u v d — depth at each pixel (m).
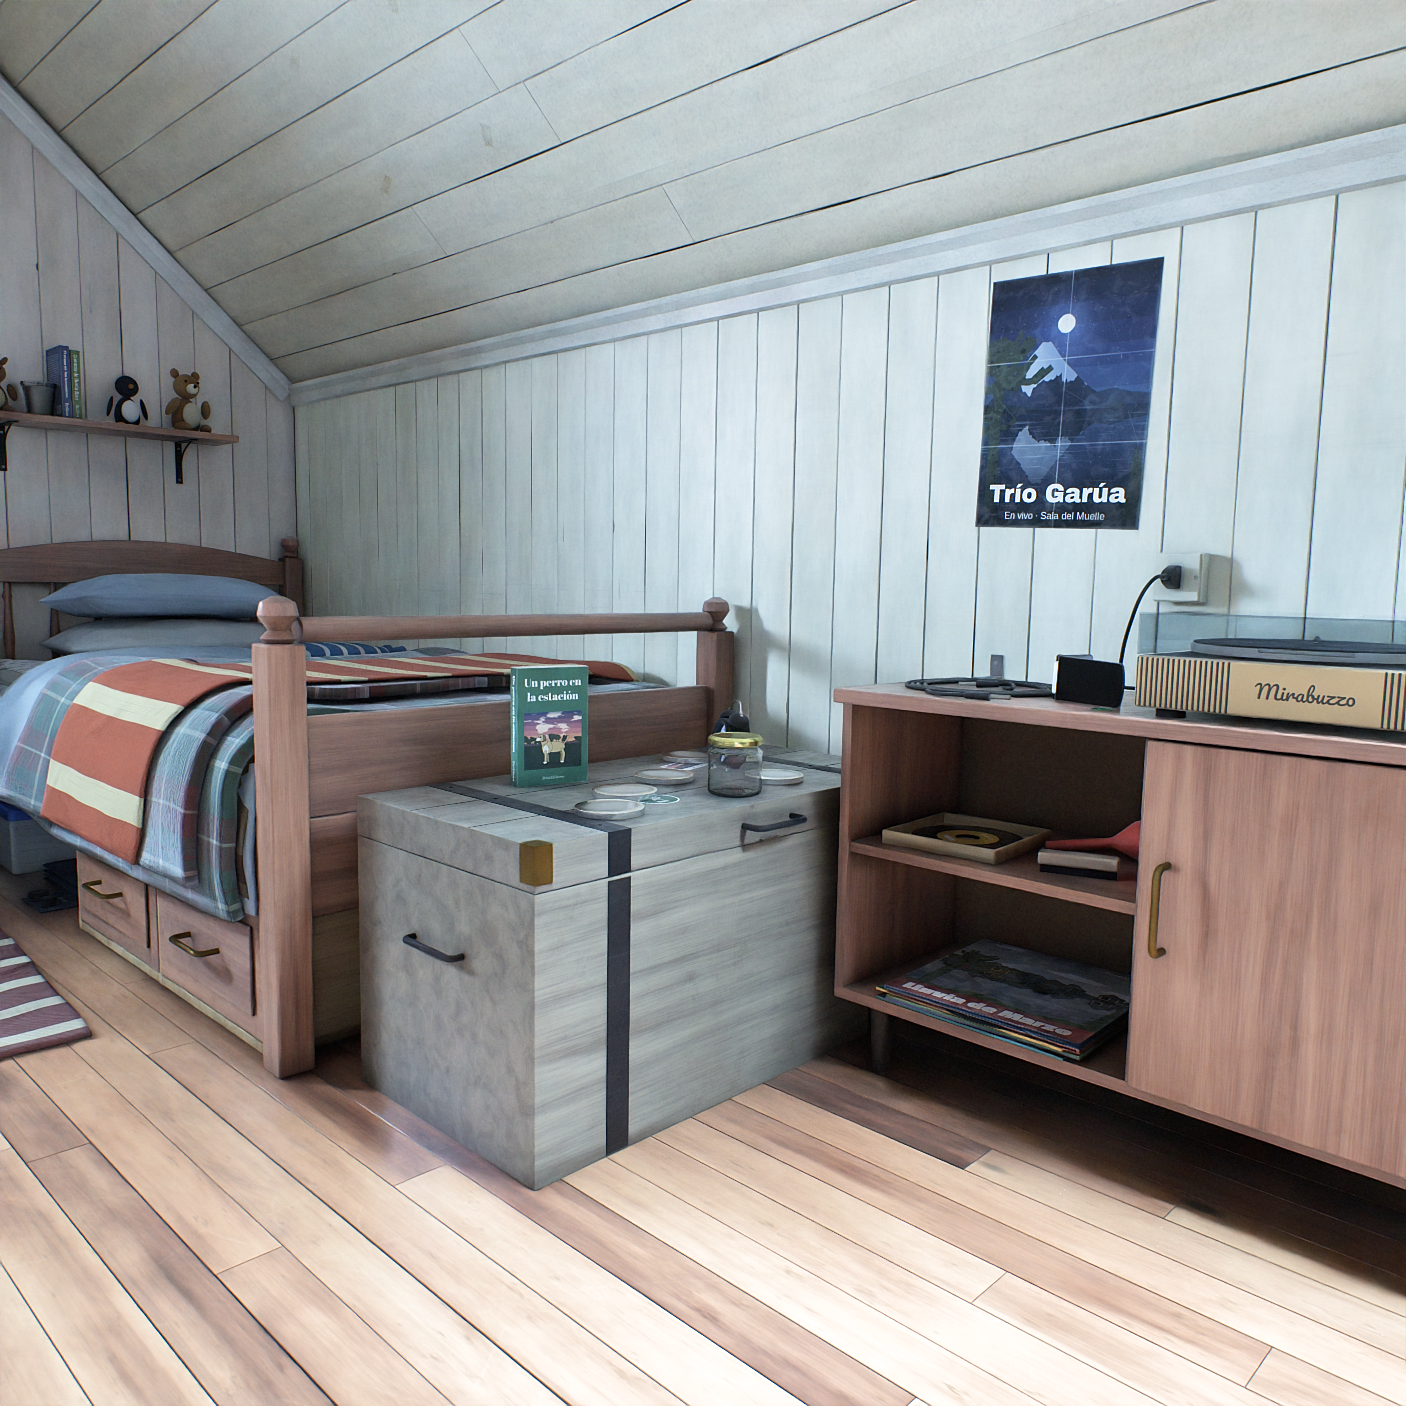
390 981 1.642
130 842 1.907
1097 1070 1.491
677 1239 1.326
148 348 3.387
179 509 3.495
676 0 1.870
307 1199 1.396
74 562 3.232
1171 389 1.732
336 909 1.781
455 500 3.107
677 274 2.396
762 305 2.273
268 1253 1.284
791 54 1.847
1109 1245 1.330
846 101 1.867
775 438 2.291
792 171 2.034
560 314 2.706
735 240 2.237
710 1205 1.399
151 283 3.377
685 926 1.582
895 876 1.858
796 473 2.258
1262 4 1.458
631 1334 1.157
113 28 2.661
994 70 1.701
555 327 2.710
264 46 2.454
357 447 3.458
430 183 2.551
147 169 3.086
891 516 2.107
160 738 1.907
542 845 1.380
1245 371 1.657
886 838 1.741
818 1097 1.698
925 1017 1.672
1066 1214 1.396
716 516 2.420
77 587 3.026
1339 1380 1.109
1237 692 1.327
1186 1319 1.198
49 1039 1.831
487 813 1.563
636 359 2.561
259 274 3.245
